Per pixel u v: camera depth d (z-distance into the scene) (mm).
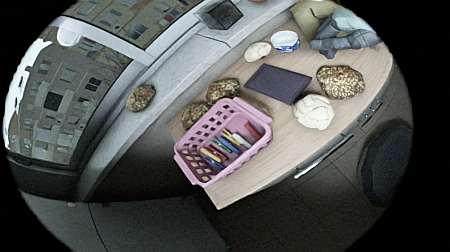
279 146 335
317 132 295
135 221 735
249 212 1031
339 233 589
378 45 201
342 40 138
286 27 409
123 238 581
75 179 703
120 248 507
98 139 584
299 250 688
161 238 726
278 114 359
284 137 335
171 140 702
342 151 814
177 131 543
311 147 294
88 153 613
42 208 368
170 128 571
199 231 947
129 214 753
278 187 986
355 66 263
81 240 394
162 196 1326
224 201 365
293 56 373
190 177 353
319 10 183
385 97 668
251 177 349
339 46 149
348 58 276
